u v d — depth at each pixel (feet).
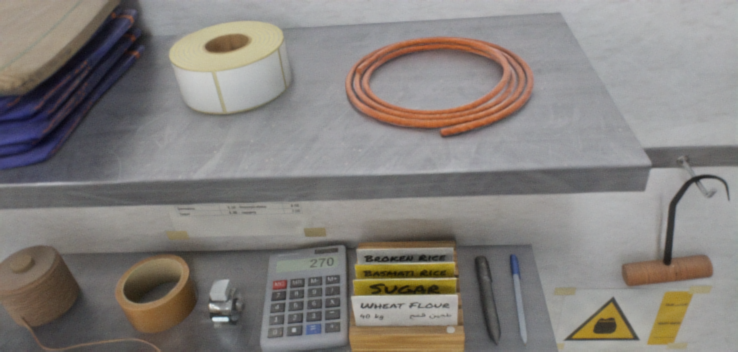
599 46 1.958
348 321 2.255
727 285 2.652
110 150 1.401
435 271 2.120
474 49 1.667
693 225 2.436
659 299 2.733
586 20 1.904
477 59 1.646
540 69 1.562
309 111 1.478
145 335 2.314
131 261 2.684
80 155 1.394
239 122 1.461
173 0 1.943
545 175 1.207
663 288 2.684
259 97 1.505
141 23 2.002
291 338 2.175
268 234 2.610
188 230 2.624
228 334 2.283
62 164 1.366
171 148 1.385
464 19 1.904
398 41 1.800
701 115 2.103
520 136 1.299
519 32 1.778
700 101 2.067
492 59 1.623
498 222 2.489
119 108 1.582
